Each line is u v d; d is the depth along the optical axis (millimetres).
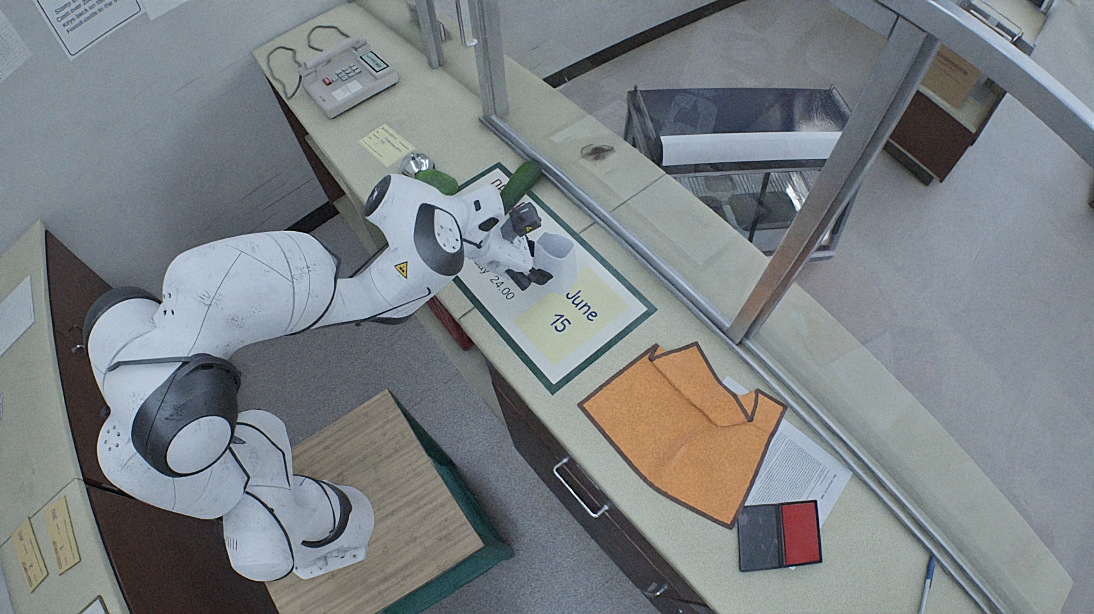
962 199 2357
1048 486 1590
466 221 777
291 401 1870
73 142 1193
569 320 965
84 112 1165
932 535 737
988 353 1913
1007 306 2029
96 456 967
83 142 1222
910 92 421
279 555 600
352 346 1983
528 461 1592
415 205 700
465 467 1758
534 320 966
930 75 2011
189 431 363
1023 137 2673
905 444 829
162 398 353
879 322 2003
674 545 770
